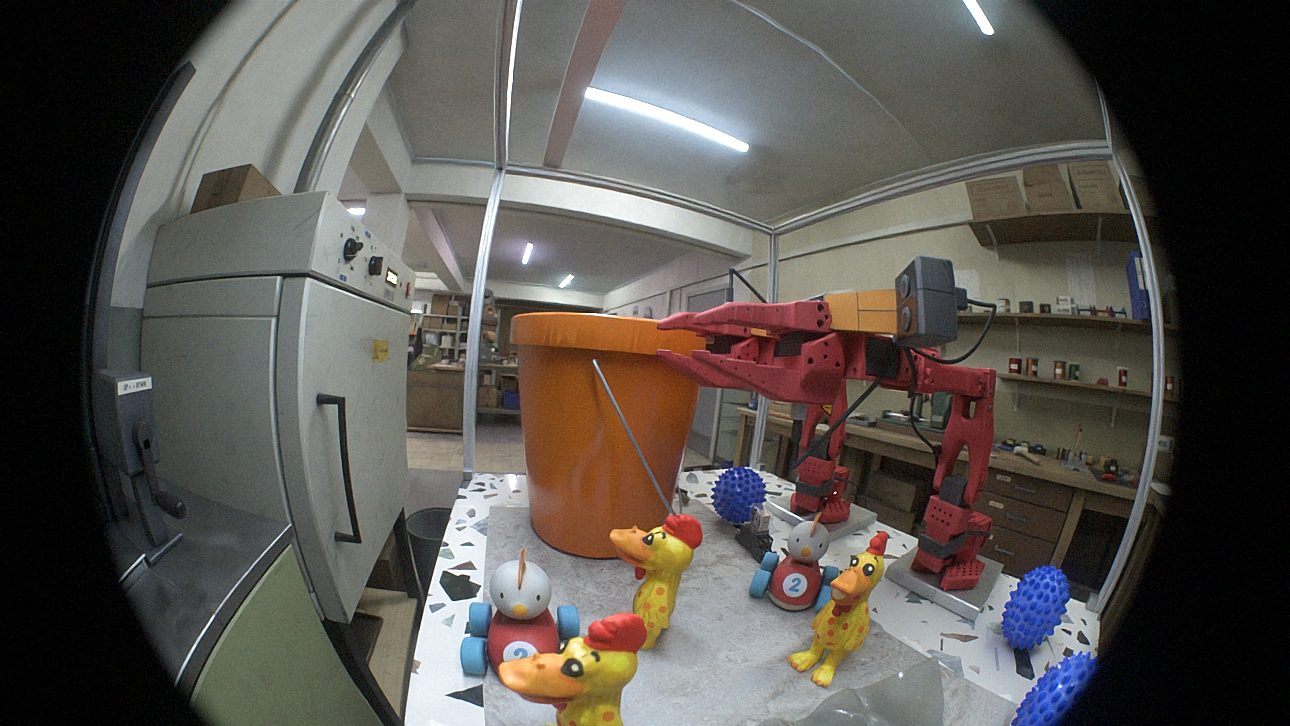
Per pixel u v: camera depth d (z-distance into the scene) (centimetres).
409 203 233.9
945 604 20.5
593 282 724.3
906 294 13.8
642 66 131.1
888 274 193.0
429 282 680.8
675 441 37.4
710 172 241.7
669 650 22.4
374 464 62.3
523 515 45.3
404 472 87.6
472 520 41.1
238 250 24.3
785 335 21.8
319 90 50.0
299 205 28.5
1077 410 62.4
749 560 37.5
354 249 41.5
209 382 23.5
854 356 18.8
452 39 96.3
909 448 126.2
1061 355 74.5
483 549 34.8
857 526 43.0
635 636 12.0
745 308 20.1
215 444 24.1
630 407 33.4
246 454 27.5
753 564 36.5
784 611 26.9
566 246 478.9
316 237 30.9
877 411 201.6
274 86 28.1
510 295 756.0
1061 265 67.5
